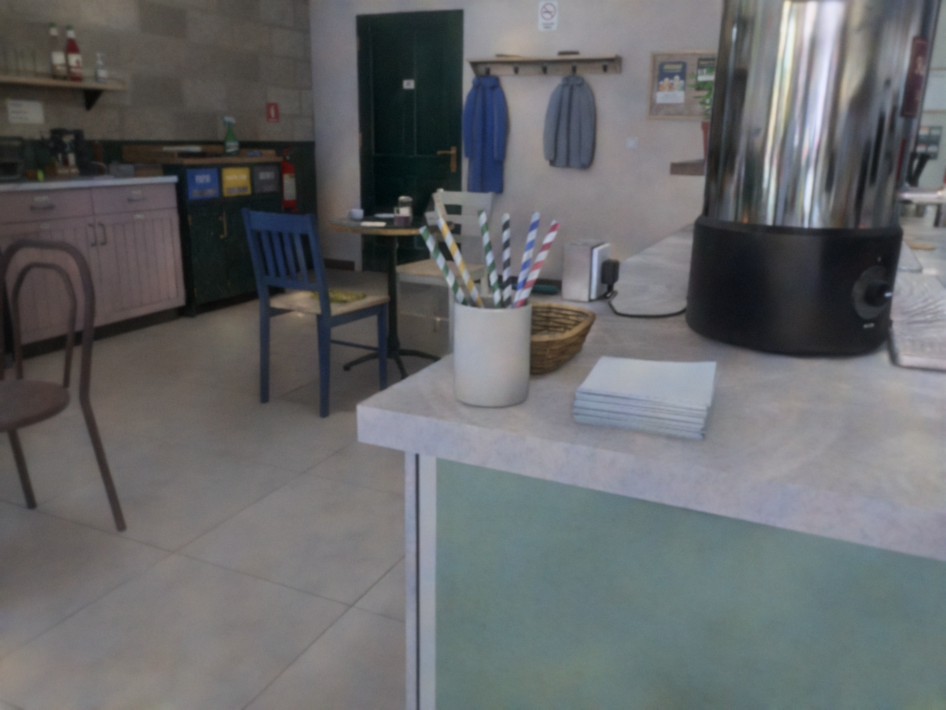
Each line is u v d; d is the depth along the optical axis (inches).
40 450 114.14
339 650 71.08
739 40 37.58
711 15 203.48
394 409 30.37
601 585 28.34
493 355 30.11
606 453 26.79
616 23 213.79
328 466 110.32
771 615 25.90
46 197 155.55
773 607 25.81
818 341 38.10
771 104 36.63
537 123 229.70
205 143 217.87
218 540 89.86
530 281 30.94
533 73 225.83
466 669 31.93
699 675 27.55
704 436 27.95
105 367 154.50
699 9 204.33
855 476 25.04
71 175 174.68
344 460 112.45
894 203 37.77
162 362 158.58
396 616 76.27
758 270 38.25
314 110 260.52
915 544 23.29
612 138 221.62
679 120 212.93
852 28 34.57
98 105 185.83
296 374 152.28
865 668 25.01
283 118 247.42
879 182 36.72
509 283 32.04
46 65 172.60
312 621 75.24
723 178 39.46
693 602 26.97
